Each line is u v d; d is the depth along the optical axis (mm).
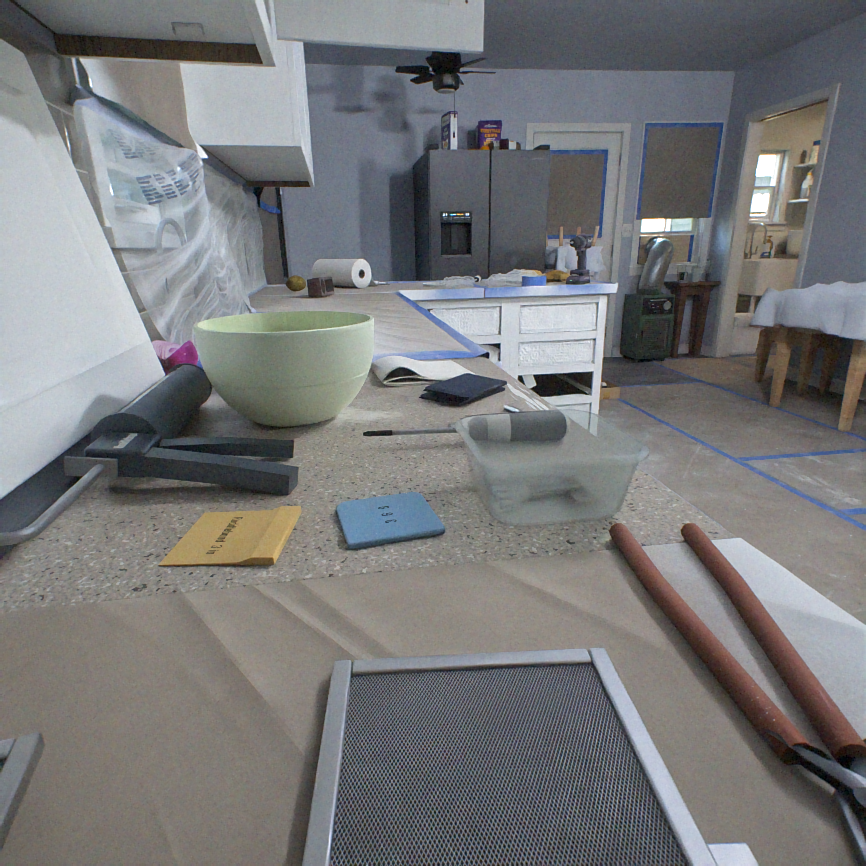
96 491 490
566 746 226
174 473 477
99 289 718
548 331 2725
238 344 574
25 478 471
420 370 892
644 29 4081
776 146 6043
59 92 843
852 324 3186
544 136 5088
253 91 1572
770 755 228
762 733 234
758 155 5112
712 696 257
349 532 400
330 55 4458
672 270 5622
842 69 4142
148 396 572
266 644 294
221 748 235
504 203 4315
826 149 4283
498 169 4237
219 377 604
